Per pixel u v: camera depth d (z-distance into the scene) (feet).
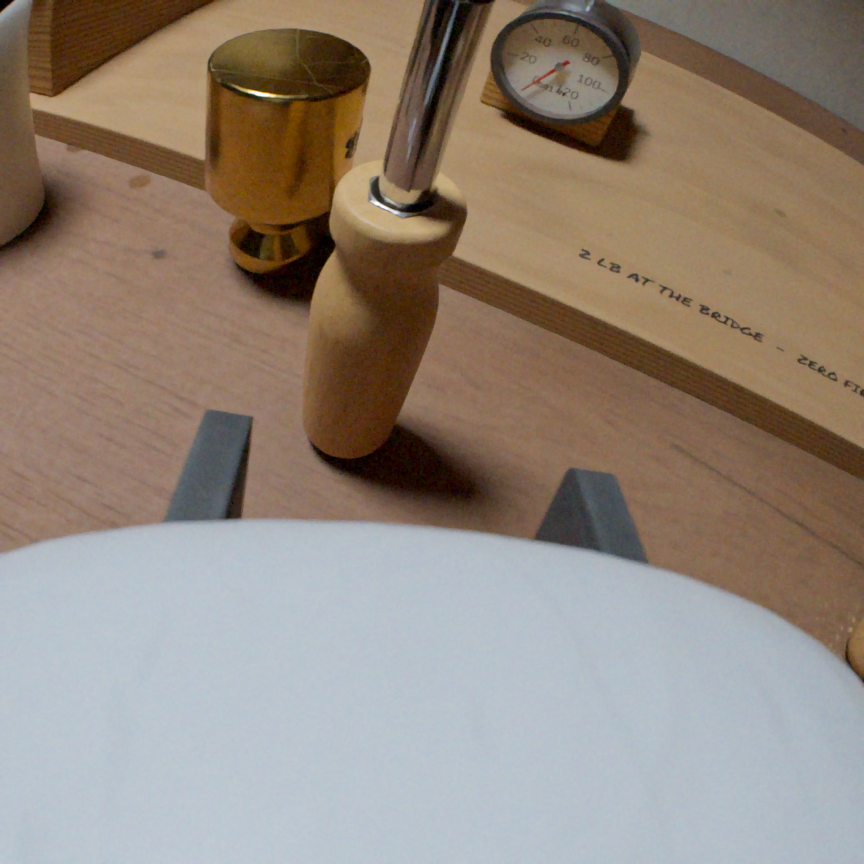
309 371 0.614
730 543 0.792
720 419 0.885
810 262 1.023
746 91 1.448
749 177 1.112
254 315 0.812
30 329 0.737
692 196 1.033
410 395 0.801
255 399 0.756
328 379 0.593
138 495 0.672
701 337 0.870
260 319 0.811
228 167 0.656
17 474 0.651
